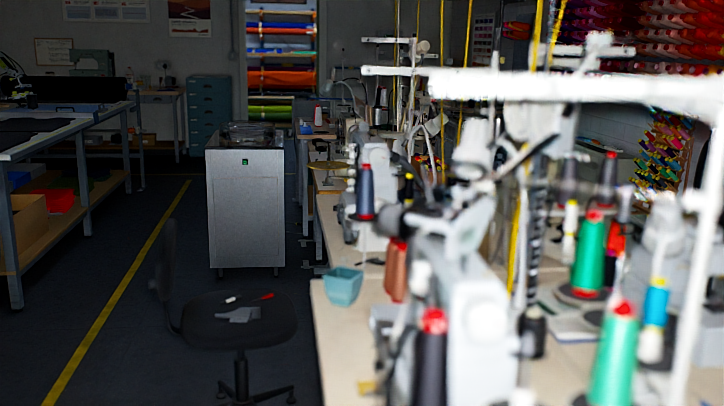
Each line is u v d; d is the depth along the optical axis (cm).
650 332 99.0
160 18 751.2
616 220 168.8
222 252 379.3
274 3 1106.0
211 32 762.4
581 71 128.2
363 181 189.5
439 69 187.0
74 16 737.7
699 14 300.3
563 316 161.7
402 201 264.9
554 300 170.9
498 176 98.1
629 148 394.5
